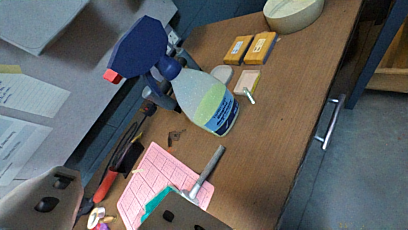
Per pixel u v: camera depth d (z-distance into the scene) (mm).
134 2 533
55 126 467
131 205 392
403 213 646
